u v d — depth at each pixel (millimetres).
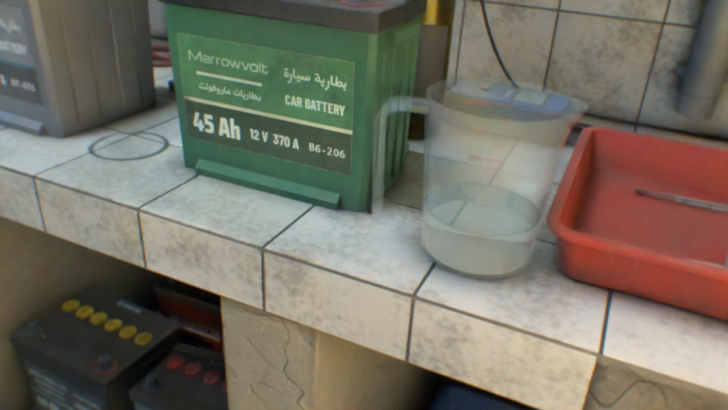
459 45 962
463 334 468
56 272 1121
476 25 937
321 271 506
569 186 559
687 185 690
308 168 596
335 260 513
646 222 603
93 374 961
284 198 611
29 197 643
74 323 1069
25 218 662
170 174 646
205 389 946
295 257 514
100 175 634
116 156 680
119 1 741
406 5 555
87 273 1193
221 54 580
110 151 692
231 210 582
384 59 539
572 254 493
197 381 961
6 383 1075
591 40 875
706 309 466
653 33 838
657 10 825
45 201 633
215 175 641
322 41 530
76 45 702
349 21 510
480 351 468
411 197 631
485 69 958
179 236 564
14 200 657
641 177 706
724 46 757
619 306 477
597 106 908
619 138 708
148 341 1032
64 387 1015
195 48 590
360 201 588
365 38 513
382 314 496
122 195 596
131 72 788
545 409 464
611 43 865
